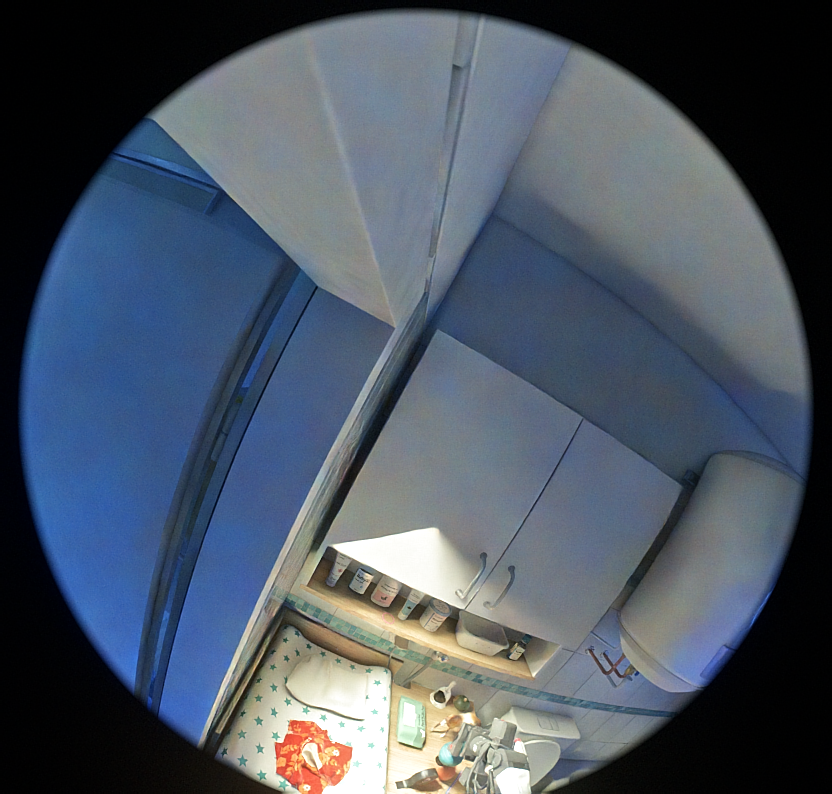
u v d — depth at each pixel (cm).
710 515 77.1
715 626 61.9
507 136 31.9
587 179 59.8
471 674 107.6
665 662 67.0
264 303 35.0
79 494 35.0
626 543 78.4
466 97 10.6
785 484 60.2
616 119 41.0
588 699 110.7
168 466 34.2
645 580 91.3
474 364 74.0
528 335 98.2
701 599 67.7
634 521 77.9
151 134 111.2
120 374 33.6
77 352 33.6
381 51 5.1
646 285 81.7
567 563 78.5
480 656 88.8
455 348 73.7
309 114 5.7
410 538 77.2
